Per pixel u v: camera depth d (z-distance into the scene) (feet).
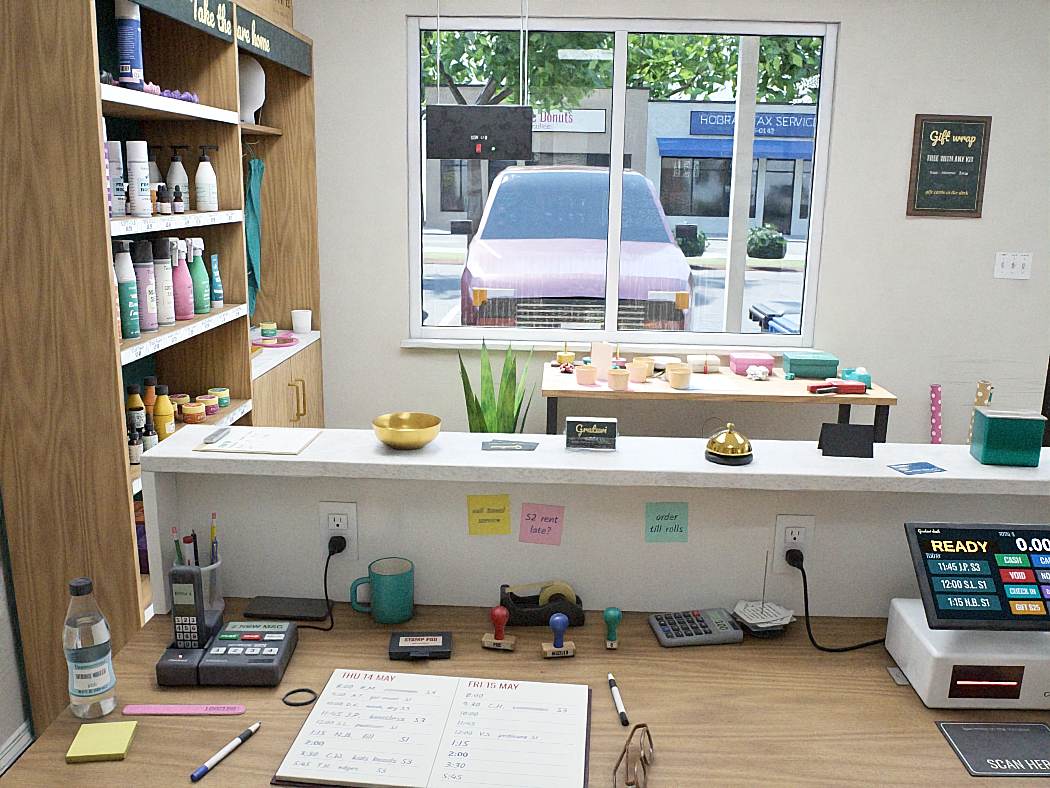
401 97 12.358
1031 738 4.143
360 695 4.395
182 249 8.315
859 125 12.209
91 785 3.724
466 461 5.027
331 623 5.077
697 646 5.006
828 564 5.313
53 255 6.563
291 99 11.873
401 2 12.076
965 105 12.092
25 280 6.613
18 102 6.321
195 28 8.080
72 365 6.748
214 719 4.228
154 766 3.866
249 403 9.726
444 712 4.268
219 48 8.973
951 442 13.161
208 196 8.884
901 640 4.746
